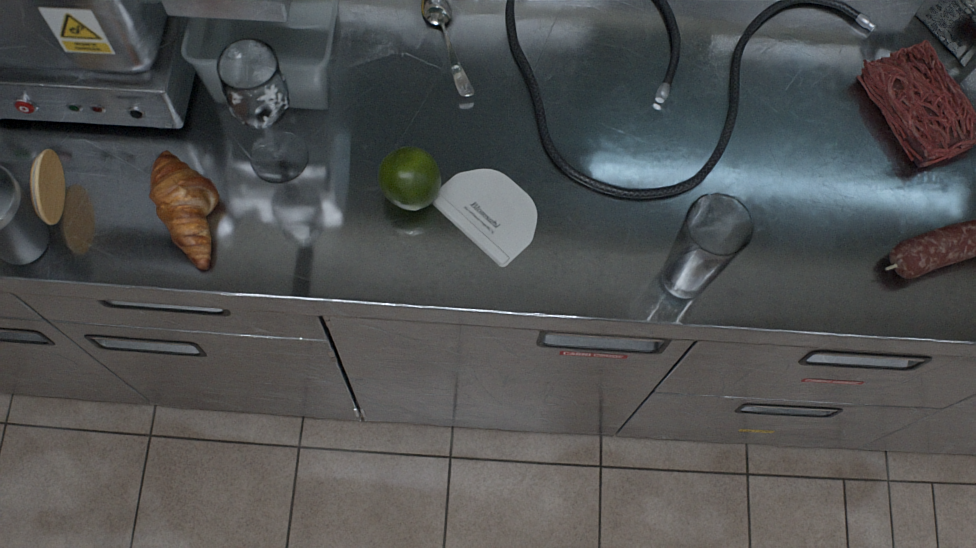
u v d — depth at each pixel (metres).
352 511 1.782
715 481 1.840
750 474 1.852
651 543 1.788
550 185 1.083
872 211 1.094
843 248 1.073
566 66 1.148
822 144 1.125
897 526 1.822
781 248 1.068
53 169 1.006
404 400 1.522
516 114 1.118
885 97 1.125
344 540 1.761
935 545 1.811
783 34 1.186
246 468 1.802
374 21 1.159
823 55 1.177
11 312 1.190
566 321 1.033
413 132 1.101
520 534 1.782
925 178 1.116
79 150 1.070
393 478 1.810
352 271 1.030
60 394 1.650
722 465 1.853
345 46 1.143
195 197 1.005
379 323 1.141
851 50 1.183
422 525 1.779
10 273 1.007
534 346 1.196
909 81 1.114
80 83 0.983
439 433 1.849
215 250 1.031
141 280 1.013
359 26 1.155
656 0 1.191
